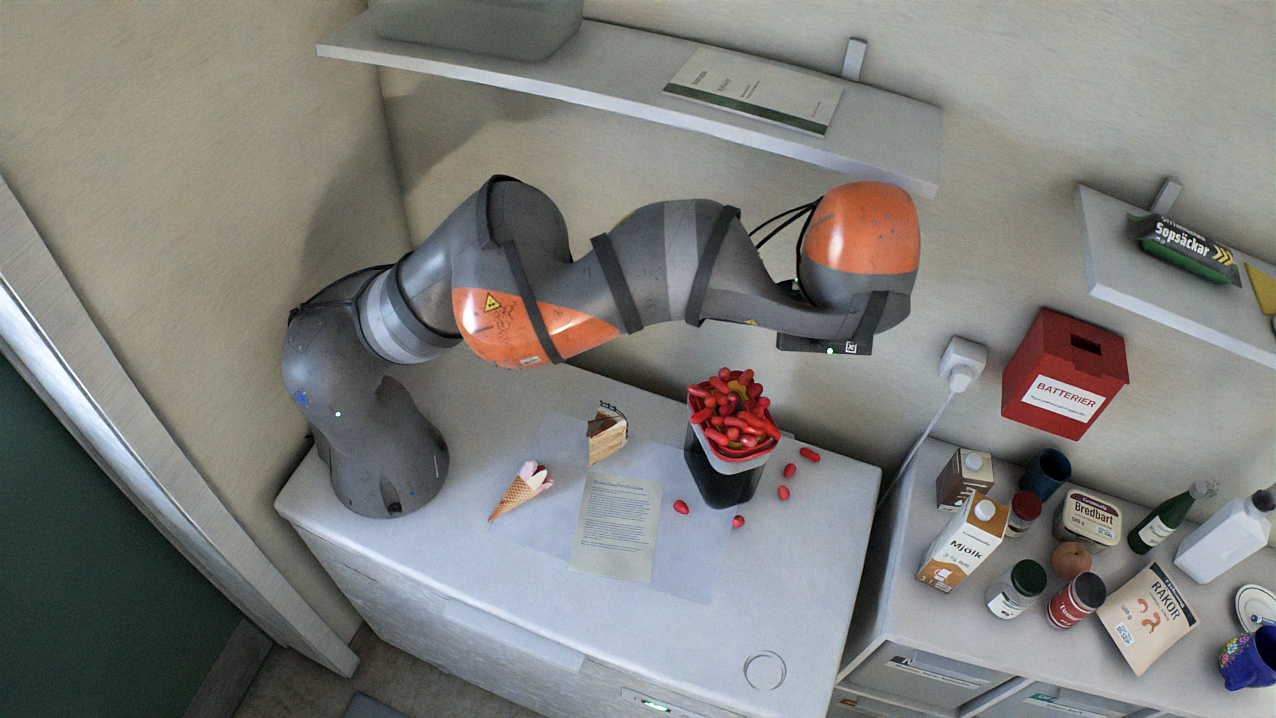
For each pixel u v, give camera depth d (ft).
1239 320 2.444
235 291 3.524
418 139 4.399
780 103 2.863
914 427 4.652
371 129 4.246
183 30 2.581
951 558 3.642
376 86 4.132
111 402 2.782
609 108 2.888
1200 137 2.578
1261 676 3.196
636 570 4.100
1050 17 2.547
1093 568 3.993
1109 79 2.612
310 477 4.338
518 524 4.248
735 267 2.440
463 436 4.633
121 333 2.800
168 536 4.265
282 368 3.313
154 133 2.646
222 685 5.330
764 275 2.500
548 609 3.911
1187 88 2.464
